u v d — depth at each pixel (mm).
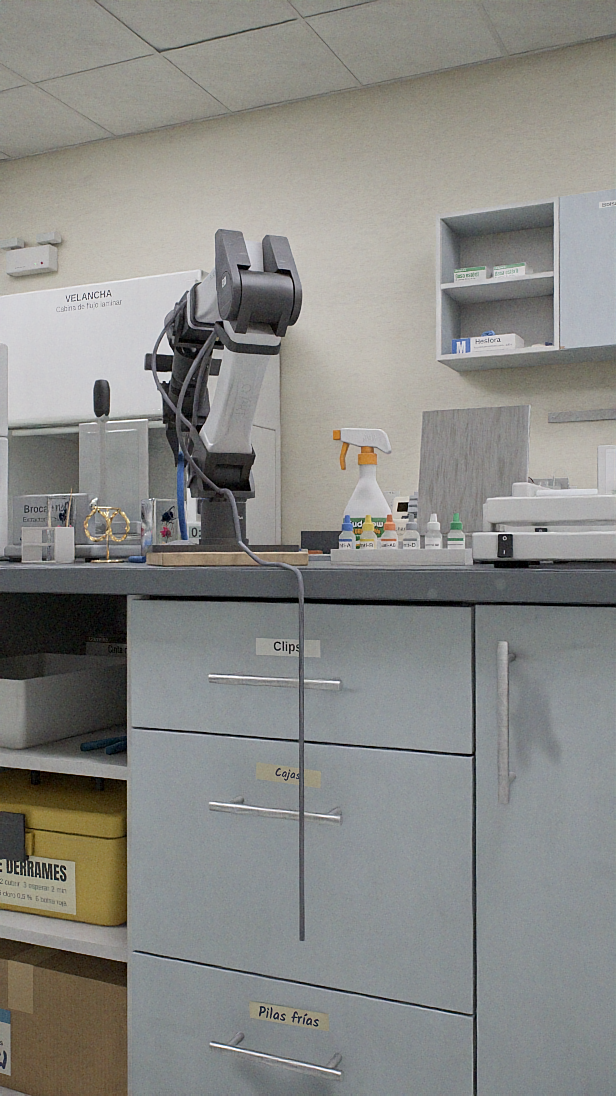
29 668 1806
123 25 3671
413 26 3693
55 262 4798
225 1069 1239
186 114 4434
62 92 4220
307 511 4273
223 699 1243
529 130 3894
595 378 3787
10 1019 1495
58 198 4819
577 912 1066
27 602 1846
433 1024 1130
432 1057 1130
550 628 1079
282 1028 1207
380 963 1156
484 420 1737
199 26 3697
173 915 1271
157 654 1282
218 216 4458
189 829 1262
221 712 1244
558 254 3568
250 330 1259
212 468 1369
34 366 4021
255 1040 1222
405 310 4098
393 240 4121
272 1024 1213
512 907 1094
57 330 3975
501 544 1124
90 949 1364
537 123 3881
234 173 4426
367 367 4165
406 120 4100
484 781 1108
